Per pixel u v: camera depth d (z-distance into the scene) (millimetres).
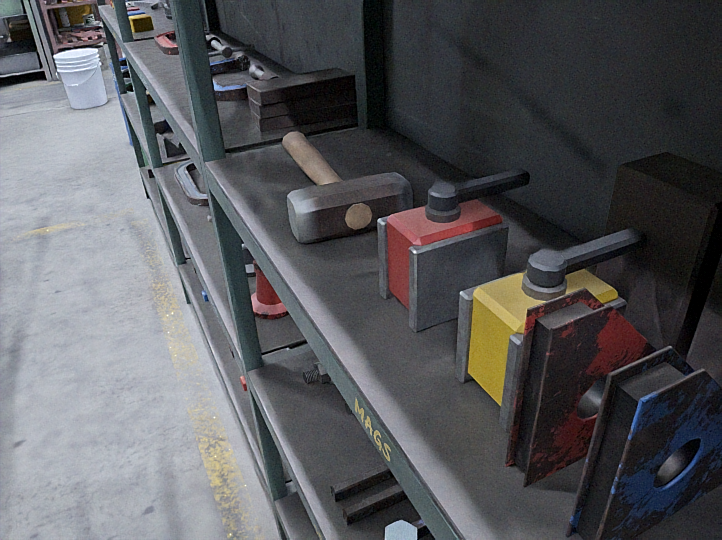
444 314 431
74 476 1377
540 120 538
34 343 1826
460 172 674
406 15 701
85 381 1664
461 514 298
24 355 1776
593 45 457
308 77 845
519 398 294
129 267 2200
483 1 564
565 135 514
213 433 1478
